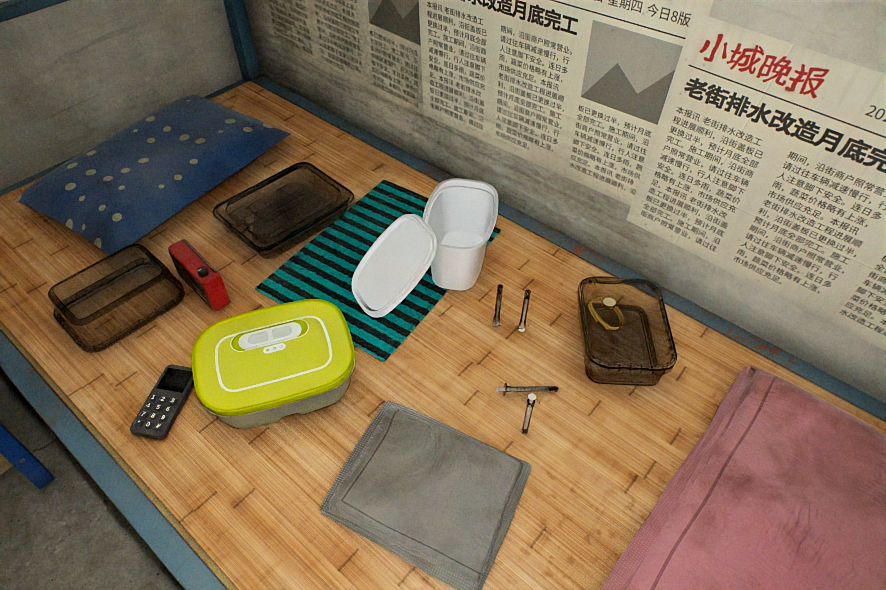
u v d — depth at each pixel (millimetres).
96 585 1151
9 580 1156
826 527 796
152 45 1464
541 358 1017
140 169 1231
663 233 1093
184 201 1219
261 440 911
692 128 945
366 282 1086
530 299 1106
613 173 1091
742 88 862
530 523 831
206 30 1550
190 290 1113
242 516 834
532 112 1134
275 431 921
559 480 873
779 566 762
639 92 970
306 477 872
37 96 1327
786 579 752
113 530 1221
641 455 900
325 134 1453
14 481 1288
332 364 901
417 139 1399
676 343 1041
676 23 872
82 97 1400
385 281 1060
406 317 1071
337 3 1317
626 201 1107
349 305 1089
